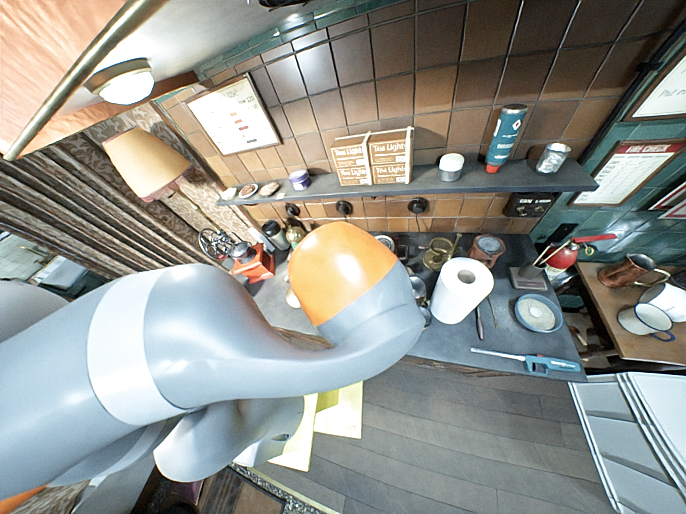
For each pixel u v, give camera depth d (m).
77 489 0.750
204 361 0.113
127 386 0.098
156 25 0.161
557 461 0.812
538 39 0.312
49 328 0.093
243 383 0.122
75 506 0.760
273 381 0.125
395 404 1.150
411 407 1.121
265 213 0.996
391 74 0.422
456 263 0.477
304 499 0.944
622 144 0.402
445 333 0.578
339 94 0.480
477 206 0.672
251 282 0.893
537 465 0.824
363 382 1.268
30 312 0.138
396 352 0.151
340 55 0.410
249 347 0.126
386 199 0.745
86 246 0.772
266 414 0.498
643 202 0.506
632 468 0.633
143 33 0.164
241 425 0.410
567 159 0.459
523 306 0.532
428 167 0.573
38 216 0.669
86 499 0.791
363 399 1.205
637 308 0.560
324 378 0.133
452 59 0.373
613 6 0.256
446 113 0.460
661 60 0.284
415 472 0.929
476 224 0.742
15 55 0.113
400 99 0.460
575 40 0.297
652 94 0.321
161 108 0.616
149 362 0.103
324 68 0.437
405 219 0.811
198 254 1.352
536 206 0.569
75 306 0.105
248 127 0.599
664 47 0.265
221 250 1.615
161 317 0.112
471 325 0.574
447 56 0.371
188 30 0.210
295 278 0.181
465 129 0.480
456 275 0.457
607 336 0.609
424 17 0.330
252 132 0.612
